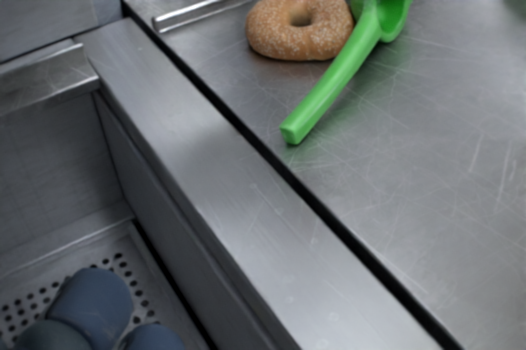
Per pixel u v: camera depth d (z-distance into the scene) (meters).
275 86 0.416
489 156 0.349
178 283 0.484
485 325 0.263
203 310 0.427
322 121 0.384
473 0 0.502
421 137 0.366
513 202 0.320
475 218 0.313
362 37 0.400
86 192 0.539
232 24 0.488
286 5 0.458
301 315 0.279
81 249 0.523
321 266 0.300
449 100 0.393
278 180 0.348
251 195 0.341
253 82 0.422
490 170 0.340
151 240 0.523
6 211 0.500
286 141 0.366
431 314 0.271
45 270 0.513
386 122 0.379
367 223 0.316
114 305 0.097
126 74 0.446
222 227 0.324
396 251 0.301
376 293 0.285
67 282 0.100
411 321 0.271
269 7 0.449
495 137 0.362
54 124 0.478
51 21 0.481
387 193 0.332
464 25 0.468
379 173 0.344
